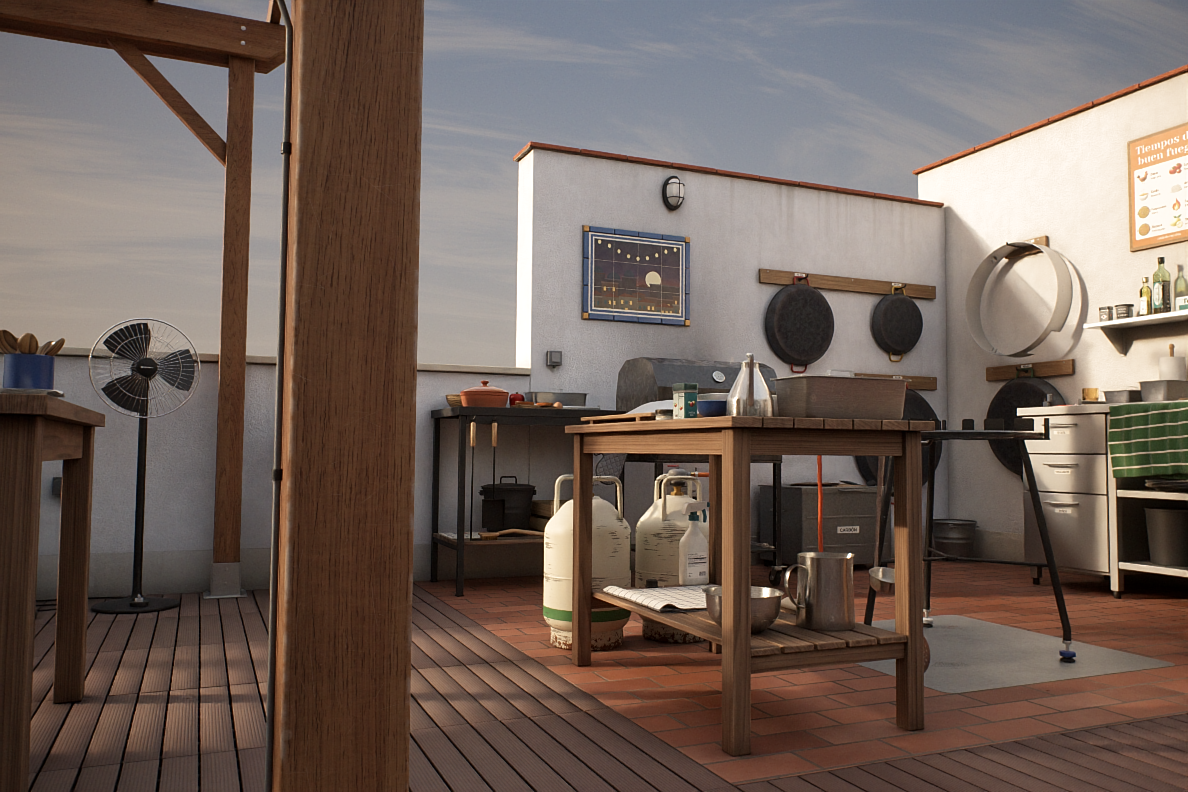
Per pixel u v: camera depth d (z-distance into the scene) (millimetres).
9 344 2064
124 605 3704
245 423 4348
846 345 5775
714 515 3051
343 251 812
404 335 830
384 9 837
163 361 3881
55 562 4010
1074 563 4448
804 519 5022
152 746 2041
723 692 2040
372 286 821
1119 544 4261
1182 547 4084
